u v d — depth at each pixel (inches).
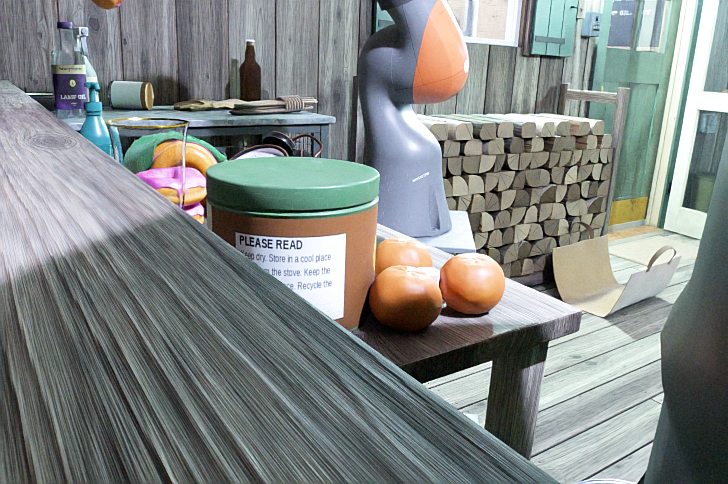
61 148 15.02
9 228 8.05
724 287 7.29
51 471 3.39
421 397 4.39
